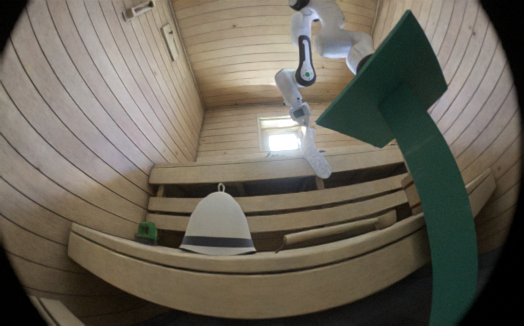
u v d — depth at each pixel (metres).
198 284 0.214
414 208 0.421
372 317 0.441
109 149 0.536
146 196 0.770
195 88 1.643
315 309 0.175
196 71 1.515
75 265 0.229
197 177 0.797
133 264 0.225
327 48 0.484
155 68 0.886
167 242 0.876
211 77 1.594
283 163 0.805
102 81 0.469
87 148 0.412
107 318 0.223
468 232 0.076
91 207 0.394
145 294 0.191
